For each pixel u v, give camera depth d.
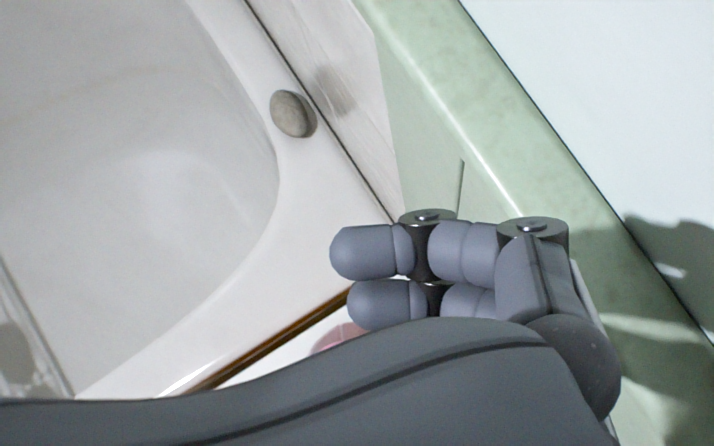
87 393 0.680
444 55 0.182
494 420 0.051
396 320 0.121
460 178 0.274
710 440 0.162
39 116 1.021
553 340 0.064
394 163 0.444
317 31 0.410
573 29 0.140
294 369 0.051
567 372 0.060
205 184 1.154
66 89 1.001
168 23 0.906
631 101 0.136
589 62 0.142
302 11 0.418
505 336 0.058
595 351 0.064
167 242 1.129
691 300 0.166
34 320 1.093
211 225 1.138
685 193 0.138
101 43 0.944
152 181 1.152
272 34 0.730
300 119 0.726
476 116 0.179
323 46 0.425
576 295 0.081
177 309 1.104
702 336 0.168
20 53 0.899
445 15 0.185
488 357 0.054
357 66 0.353
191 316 0.701
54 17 0.869
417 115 0.273
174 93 1.093
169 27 0.916
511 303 0.077
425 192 0.375
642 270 0.171
